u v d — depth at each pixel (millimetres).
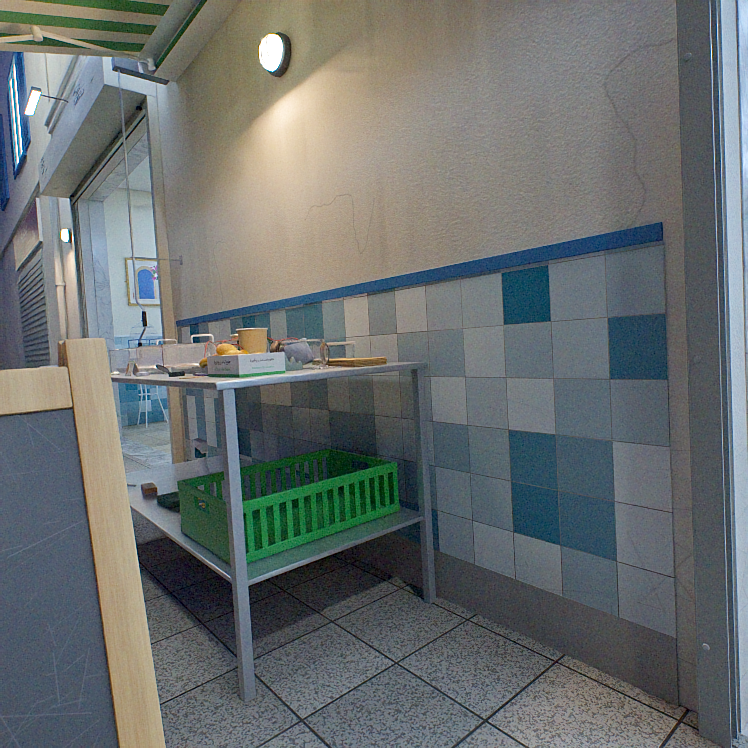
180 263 3326
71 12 2437
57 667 474
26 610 471
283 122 2281
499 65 1421
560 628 1396
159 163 3451
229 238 2774
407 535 1844
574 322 1302
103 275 5625
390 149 1775
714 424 1027
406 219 1740
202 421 3239
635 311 1187
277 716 1219
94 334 5570
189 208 3165
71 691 475
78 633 490
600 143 1226
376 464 1808
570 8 1257
